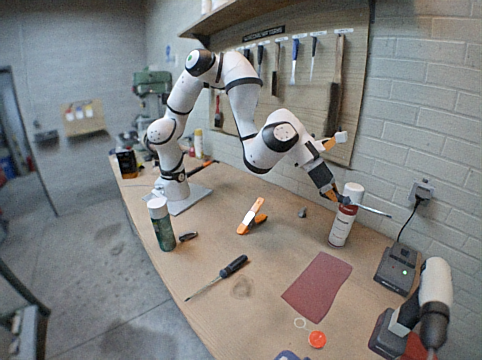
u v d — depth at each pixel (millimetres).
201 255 584
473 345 368
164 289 1318
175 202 851
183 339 978
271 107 899
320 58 630
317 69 657
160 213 516
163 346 915
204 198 916
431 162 466
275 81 786
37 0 961
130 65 2051
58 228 1796
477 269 378
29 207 2118
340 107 646
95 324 944
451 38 299
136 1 1690
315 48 603
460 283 428
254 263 561
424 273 256
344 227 566
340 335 340
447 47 318
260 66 823
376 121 576
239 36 884
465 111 342
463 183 395
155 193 905
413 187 497
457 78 330
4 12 795
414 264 421
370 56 507
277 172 1031
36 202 2271
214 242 642
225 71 518
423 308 200
